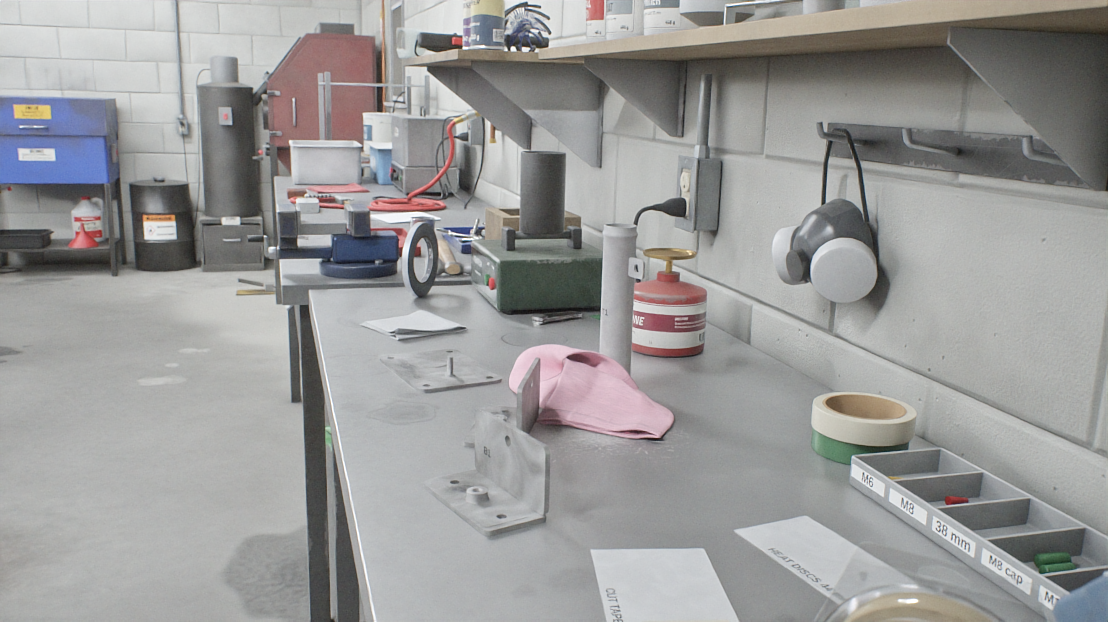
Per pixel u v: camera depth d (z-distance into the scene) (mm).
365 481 876
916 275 1039
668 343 1310
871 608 477
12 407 3757
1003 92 746
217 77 6398
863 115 1120
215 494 3015
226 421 3668
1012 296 905
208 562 2587
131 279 6235
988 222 932
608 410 1060
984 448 949
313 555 1886
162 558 2602
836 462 954
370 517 803
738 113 1418
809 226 1113
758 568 735
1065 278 844
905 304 1059
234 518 2853
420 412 1067
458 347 1340
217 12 6622
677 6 1328
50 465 3205
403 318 1477
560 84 1972
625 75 1578
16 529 2746
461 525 793
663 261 1719
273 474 3182
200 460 3283
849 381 1168
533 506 814
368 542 759
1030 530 807
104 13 6429
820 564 741
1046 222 862
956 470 901
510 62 1923
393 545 755
